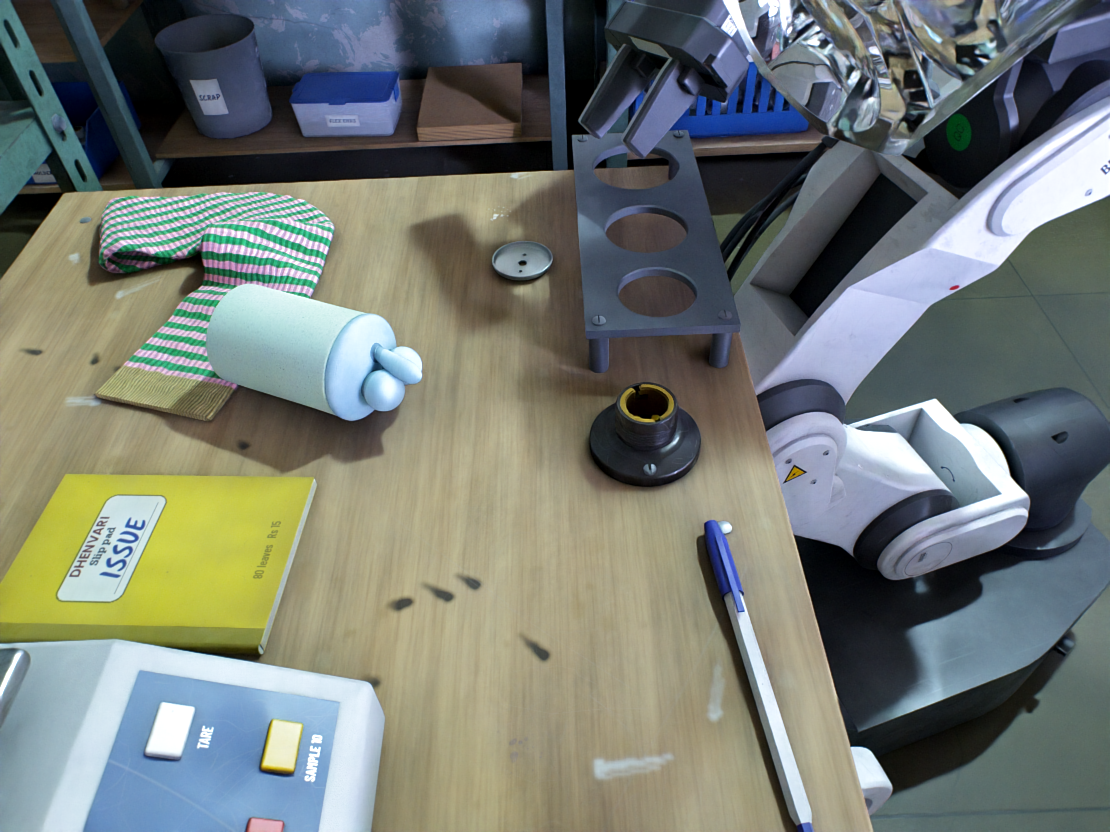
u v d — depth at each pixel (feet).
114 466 1.530
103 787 0.875
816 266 2.592
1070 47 1.892
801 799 1.057
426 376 1.669
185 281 1.923
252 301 1.534
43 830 0.832
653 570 1.332
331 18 7.136
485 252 1.960
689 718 1.162
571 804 1.087
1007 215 2.095
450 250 1.971
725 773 1.108
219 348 1.530
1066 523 3.771
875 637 3.484
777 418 2.452
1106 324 5.636
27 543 1.386
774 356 2.443
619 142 2.064
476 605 1.299
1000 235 2.162
